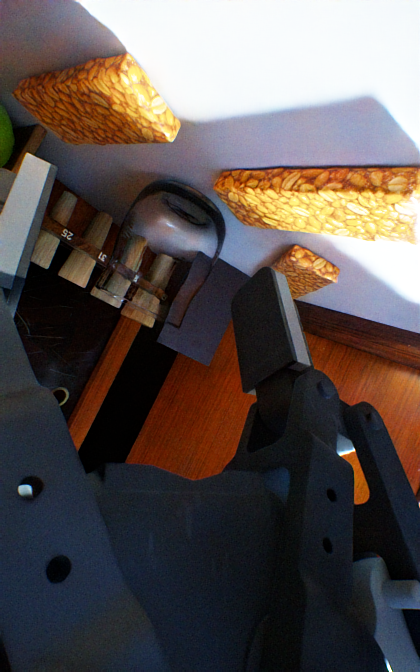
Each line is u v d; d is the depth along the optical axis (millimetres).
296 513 60
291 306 104
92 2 141
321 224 194
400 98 120
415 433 326
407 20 97
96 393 532
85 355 591
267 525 60
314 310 398
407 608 72
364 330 360
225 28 125
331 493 65
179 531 51
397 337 340
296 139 161
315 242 251
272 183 185
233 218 277
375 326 355
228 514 57
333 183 162
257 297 111
